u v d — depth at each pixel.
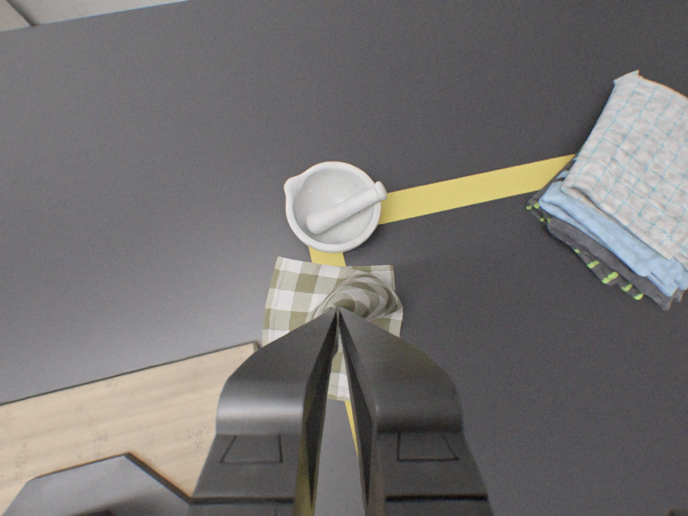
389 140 0.381
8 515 0.254
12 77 0.392
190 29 0.417
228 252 0.341
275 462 0.060
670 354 0.325
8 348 0.311
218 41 0.413
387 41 0.419
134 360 0.311
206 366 0.295
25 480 0.268
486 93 0.402
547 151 0.382
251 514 0.052
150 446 0.277
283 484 0.056
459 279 0.339
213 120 0.382
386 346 0.090
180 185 0.360
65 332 0.316
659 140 0.316
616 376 0.318
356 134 0.382
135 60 0.402
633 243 0.304
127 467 0.265
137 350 0.314
